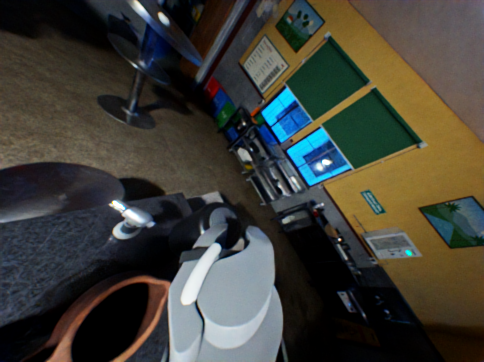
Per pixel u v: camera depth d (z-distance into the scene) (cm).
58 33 117.3
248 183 259.0
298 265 239.0
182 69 296.4
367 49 173.1
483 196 145.2
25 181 40.2
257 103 268.1
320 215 237.9
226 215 27.4
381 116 175.6
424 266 179.5
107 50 153.1
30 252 22.4
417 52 142.4
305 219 243.1
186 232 24.2
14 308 19.3
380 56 168.0
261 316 5.9
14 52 86.5
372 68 173.6
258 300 6.2
